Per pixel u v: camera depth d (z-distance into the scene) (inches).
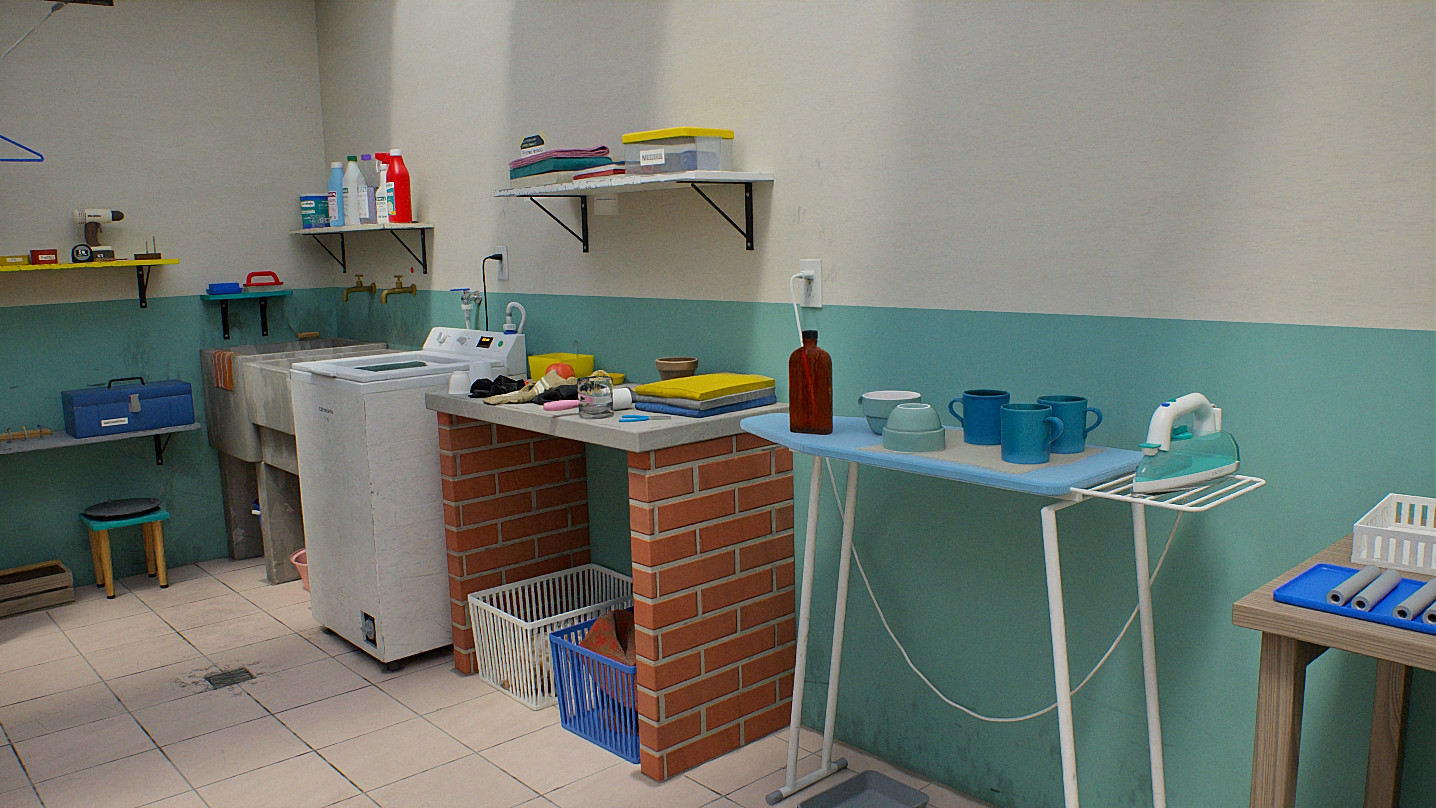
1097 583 85.12
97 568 162.90
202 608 153.11
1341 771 72.67
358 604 130.70
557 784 101.15
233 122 172.91
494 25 139.46
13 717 117.19
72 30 156.06
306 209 176.27
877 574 102.24
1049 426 75.17
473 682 125.36
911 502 98.14
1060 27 81.55
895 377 97.75
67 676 128.76
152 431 158.47
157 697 122.37
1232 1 71.92
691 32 112.01
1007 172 86.60
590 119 126.64
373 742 110.47
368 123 169.71
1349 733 72.01
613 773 103.04
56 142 156.27
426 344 149.70
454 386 120.95
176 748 109.56
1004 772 94.01
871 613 103.41
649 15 116.59
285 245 180.58
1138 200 78.76
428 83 154.02
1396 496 64.58
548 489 132.44
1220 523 77.14
